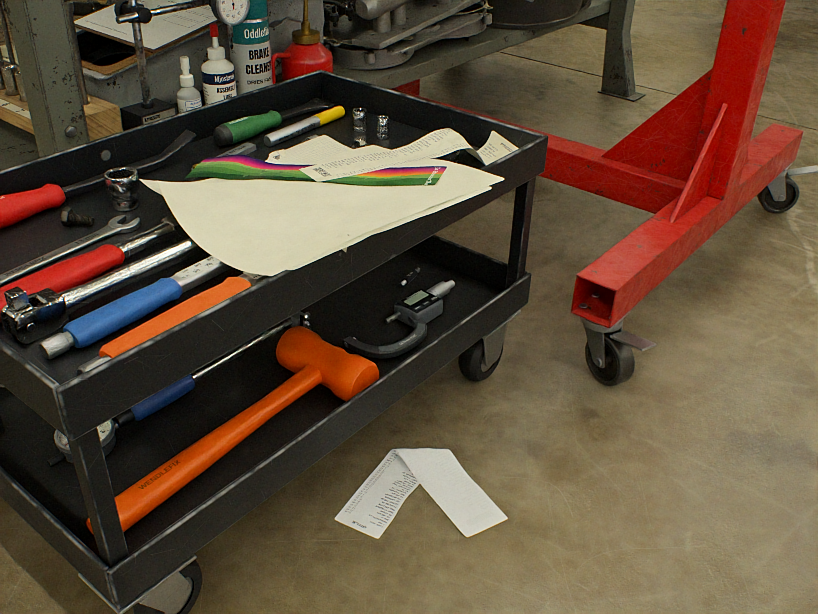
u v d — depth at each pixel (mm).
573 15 1878
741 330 1266
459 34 1666
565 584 856
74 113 1007
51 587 835
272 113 1065
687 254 1231
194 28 1268
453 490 964
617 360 1099
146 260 735
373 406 880
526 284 1070
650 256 1118
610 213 1599
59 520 750
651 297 1341
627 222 1568
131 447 835
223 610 819
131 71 1224
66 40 964
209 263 737
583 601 839
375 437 1041
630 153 1374
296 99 1143
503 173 915
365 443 1031
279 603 828
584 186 1429
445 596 840
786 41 2755
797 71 2458
